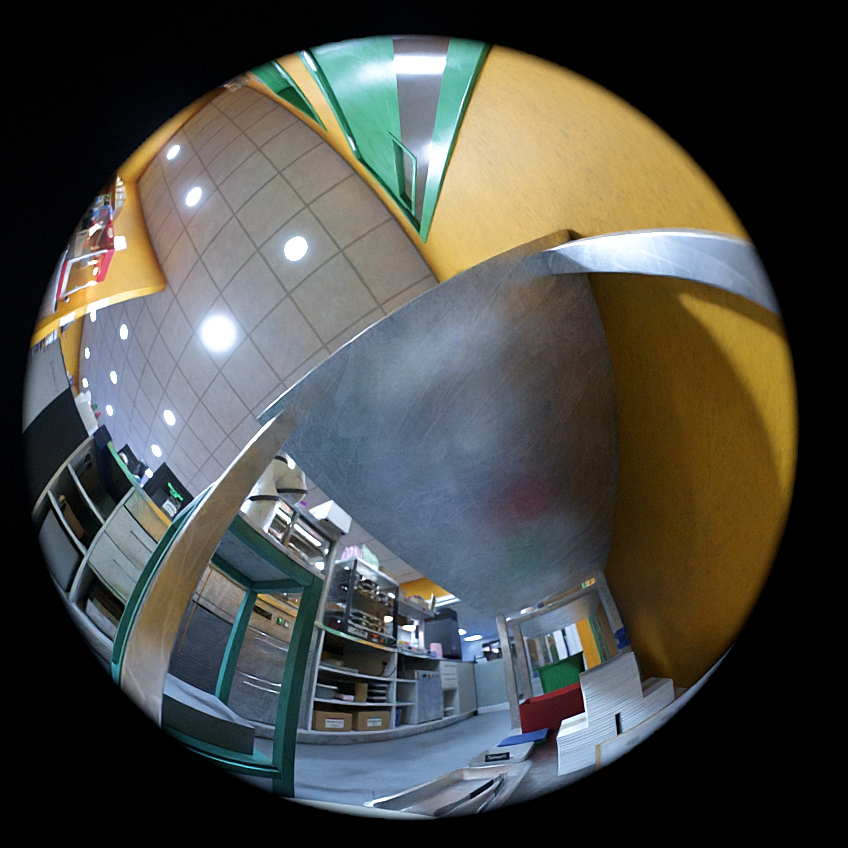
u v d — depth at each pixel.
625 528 0.495
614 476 0.465
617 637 0.285
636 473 0.376
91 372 1.755
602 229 0.170
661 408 0.236
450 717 1.177
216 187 1.023
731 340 0.060
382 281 1.756
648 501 0.341
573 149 0.093
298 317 1.879
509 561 0.619
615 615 0.546
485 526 0.526
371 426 0.398
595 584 0.775
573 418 0.388
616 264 0.142
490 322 0.316
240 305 1.771
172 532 0.438
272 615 0.900
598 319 0.298
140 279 1.064
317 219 1.445
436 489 0.465
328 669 0.909
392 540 0.550
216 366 2.050
